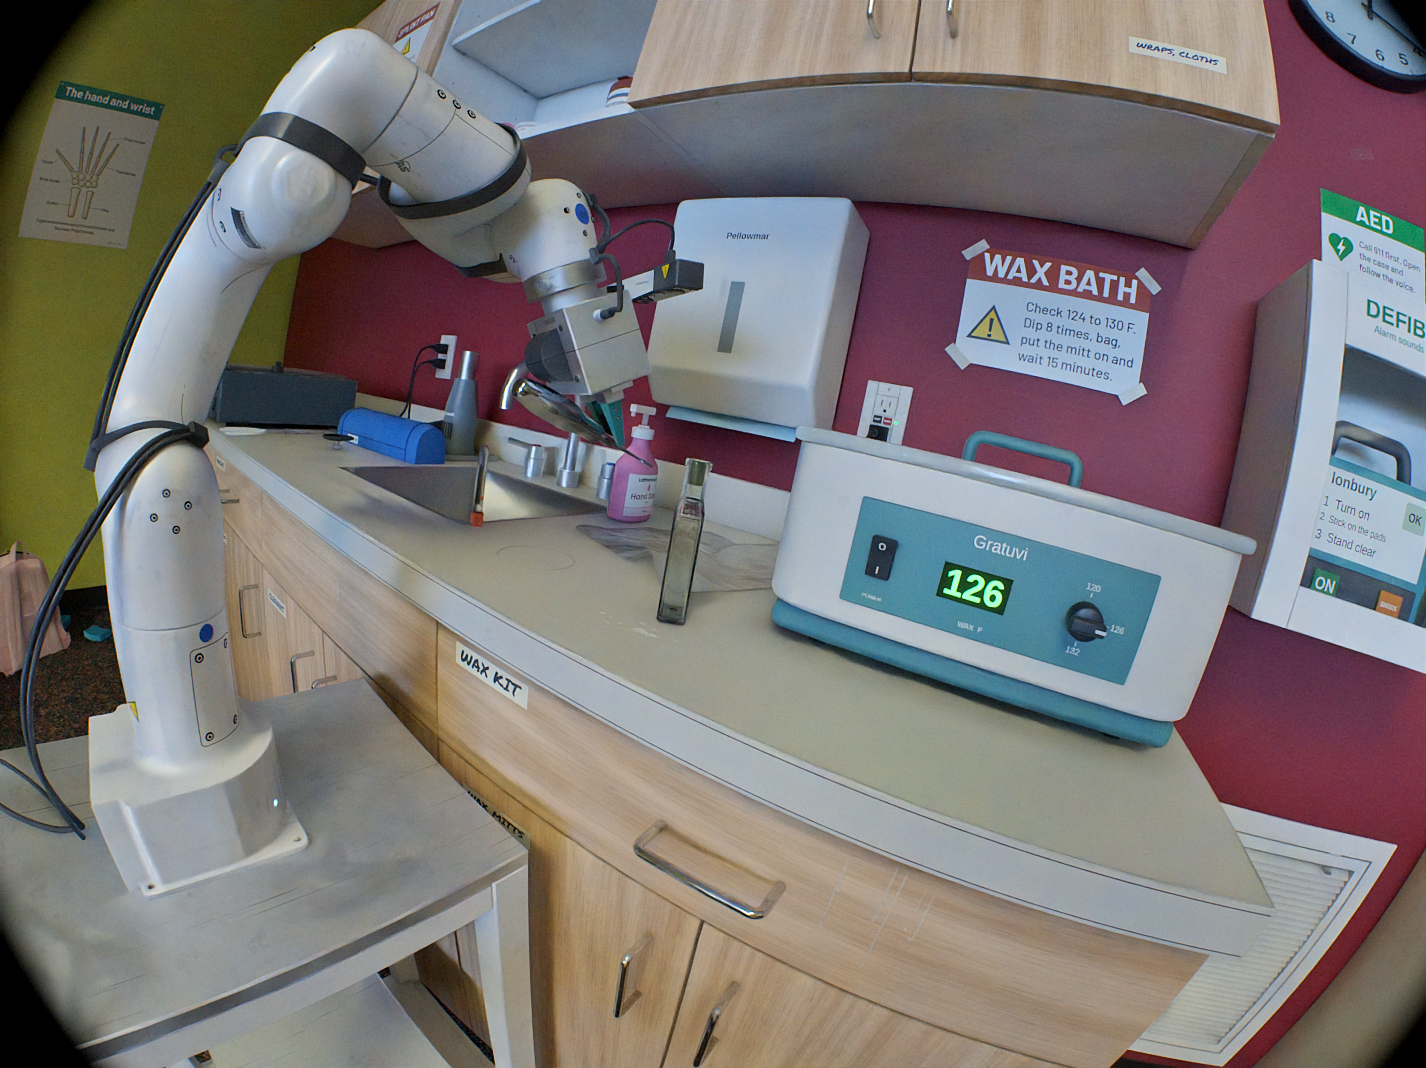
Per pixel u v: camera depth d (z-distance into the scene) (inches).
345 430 39.40
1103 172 19.06
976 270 27.88
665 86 21.93
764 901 11.82
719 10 20.19
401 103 9.83
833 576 16.09
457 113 11.35
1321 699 20.08
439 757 19.50
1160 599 11.88
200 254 9.68
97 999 4.10
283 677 29.19
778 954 12.83
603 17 29.50
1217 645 23.35
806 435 16.29
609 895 15.63
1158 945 8.25
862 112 20.67
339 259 63.36
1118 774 11.79
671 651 15.24
